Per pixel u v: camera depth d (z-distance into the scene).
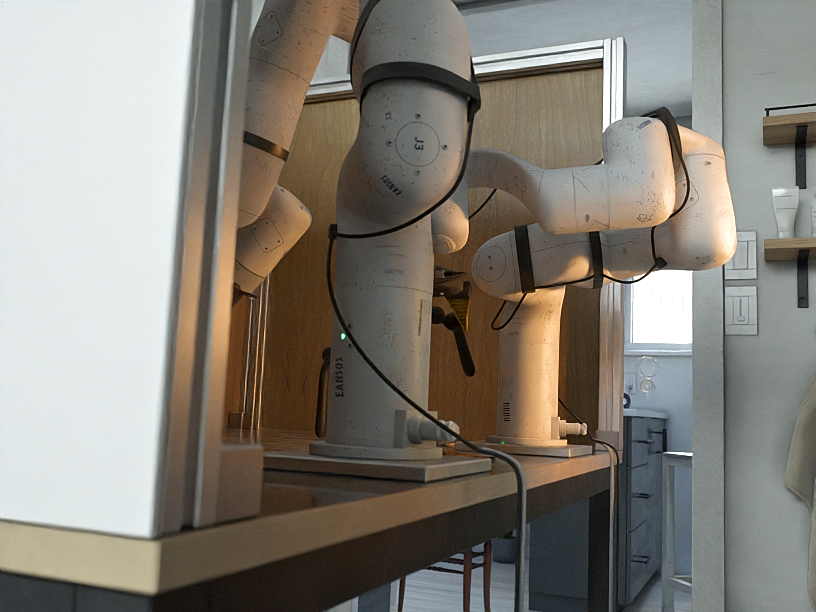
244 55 0.399
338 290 0.762
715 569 1.846
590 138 1.641
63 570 0.356
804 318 1.854
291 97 0.960
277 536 0.423
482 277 1.221
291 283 1.873
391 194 0.692
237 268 1.038
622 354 1.546
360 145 0.693
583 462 1.183
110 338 0.356
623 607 3.597
